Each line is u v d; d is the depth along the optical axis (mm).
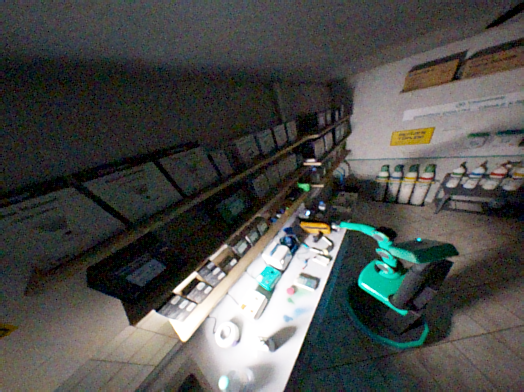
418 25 798
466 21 939
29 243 357
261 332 931
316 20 509
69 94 495
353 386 1119
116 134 594
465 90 1674
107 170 441
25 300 492
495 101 1614
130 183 486
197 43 470
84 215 420
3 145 424
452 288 1495
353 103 2266
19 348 497
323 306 1374
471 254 1727
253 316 953
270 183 1145
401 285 718
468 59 1543
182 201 615
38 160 470
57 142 492
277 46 629
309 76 1411
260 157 993
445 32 1071
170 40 425
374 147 2499
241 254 991
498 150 1829
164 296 572
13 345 488
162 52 471
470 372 1062
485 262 1627
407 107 1996
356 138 2552
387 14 592
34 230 360
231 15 388
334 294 1678
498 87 1557
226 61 649
